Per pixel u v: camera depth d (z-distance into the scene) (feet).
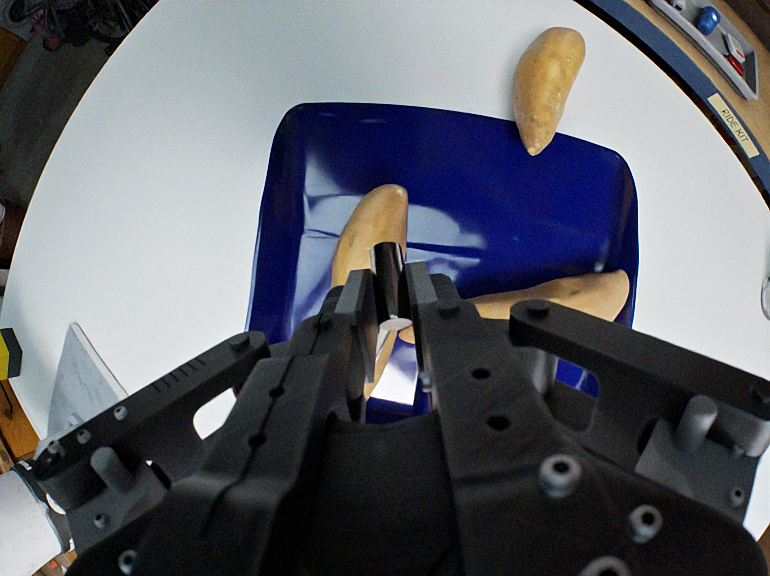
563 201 0.846
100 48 4.444
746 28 0.761
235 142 0.945
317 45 0.926
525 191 0.855
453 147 0.879
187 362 0.198
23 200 4.611
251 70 0.944
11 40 4.107
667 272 0.838
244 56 0.947
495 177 0.864
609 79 0.848
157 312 0.967
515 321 0.201
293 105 0.930
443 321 0.212
